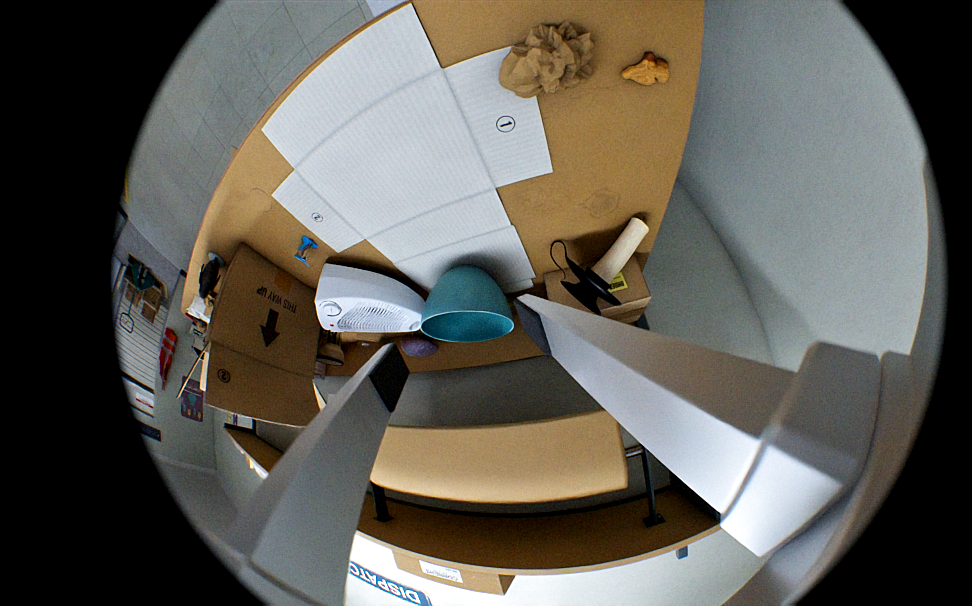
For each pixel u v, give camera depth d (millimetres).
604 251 506
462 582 193
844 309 214
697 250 748
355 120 185
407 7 98
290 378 306
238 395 155
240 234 232
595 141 275
